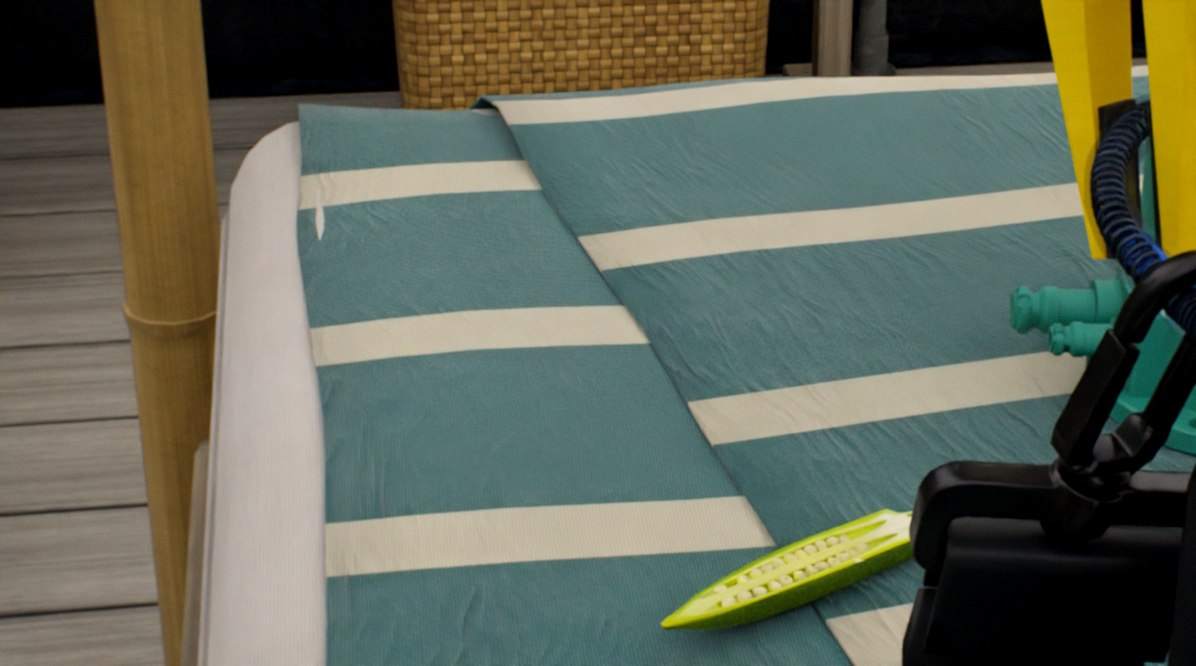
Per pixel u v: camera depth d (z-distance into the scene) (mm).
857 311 1021
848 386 961
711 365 974
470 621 811
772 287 1039
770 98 1222
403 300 1026
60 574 1852
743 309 1020
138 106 1250
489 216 1103
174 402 1325
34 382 2124
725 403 946
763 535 865
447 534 860
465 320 1009
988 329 1009
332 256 1067
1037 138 1196
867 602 823
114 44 1239
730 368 972
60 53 2710
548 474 899
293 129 1203
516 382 962
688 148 1171
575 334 1000
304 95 2748
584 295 1033
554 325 1007
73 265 2336
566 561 846
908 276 1053
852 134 1192
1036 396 958
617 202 1115
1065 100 505
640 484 894
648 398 953
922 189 1137
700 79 2327
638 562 846
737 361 978
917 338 1000
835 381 964
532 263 1059
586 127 1183
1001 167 1163
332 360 977
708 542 860
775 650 801
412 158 1160
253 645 815
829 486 891
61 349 2180
